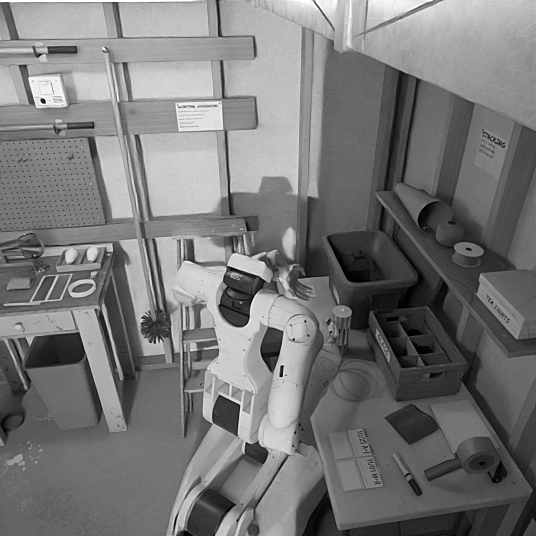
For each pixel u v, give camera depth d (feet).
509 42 0.688
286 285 5.837
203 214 7.767
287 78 6.800
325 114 7.171
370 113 7.270
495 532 5.733
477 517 5.651
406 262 6.340
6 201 6.788
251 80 6.739
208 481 5.515
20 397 8.464
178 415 8.112
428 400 5.364
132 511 6.648
